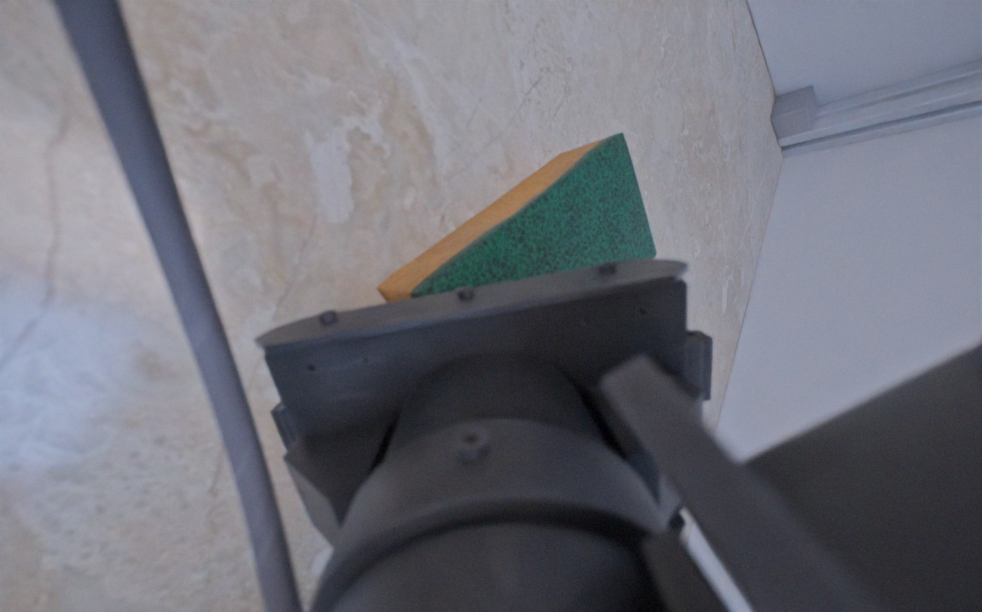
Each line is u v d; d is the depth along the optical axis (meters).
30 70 0.095
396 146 0.158
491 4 0.181
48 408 0.102
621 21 0.247
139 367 0.113
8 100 0.094
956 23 0.328
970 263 0.325
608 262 0.088
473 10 0.175
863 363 0.352
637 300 0.088
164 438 0.119
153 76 0.110
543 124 0.211
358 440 0.092
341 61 0.141
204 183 0.119
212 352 0.059
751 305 0.446
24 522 0.102
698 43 0.316
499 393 0.072
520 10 0.193
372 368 0.093
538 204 0.150
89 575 0.111
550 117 0.214
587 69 0.230
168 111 0.112
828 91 0.422
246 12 0.122
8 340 0.097
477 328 0.090
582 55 0.226
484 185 0.189
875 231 0.384
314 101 0.137
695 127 0.326
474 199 0.185
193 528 0.125
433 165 0.170
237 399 0.062
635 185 0.193
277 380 0.093
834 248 0.406
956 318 0.319
